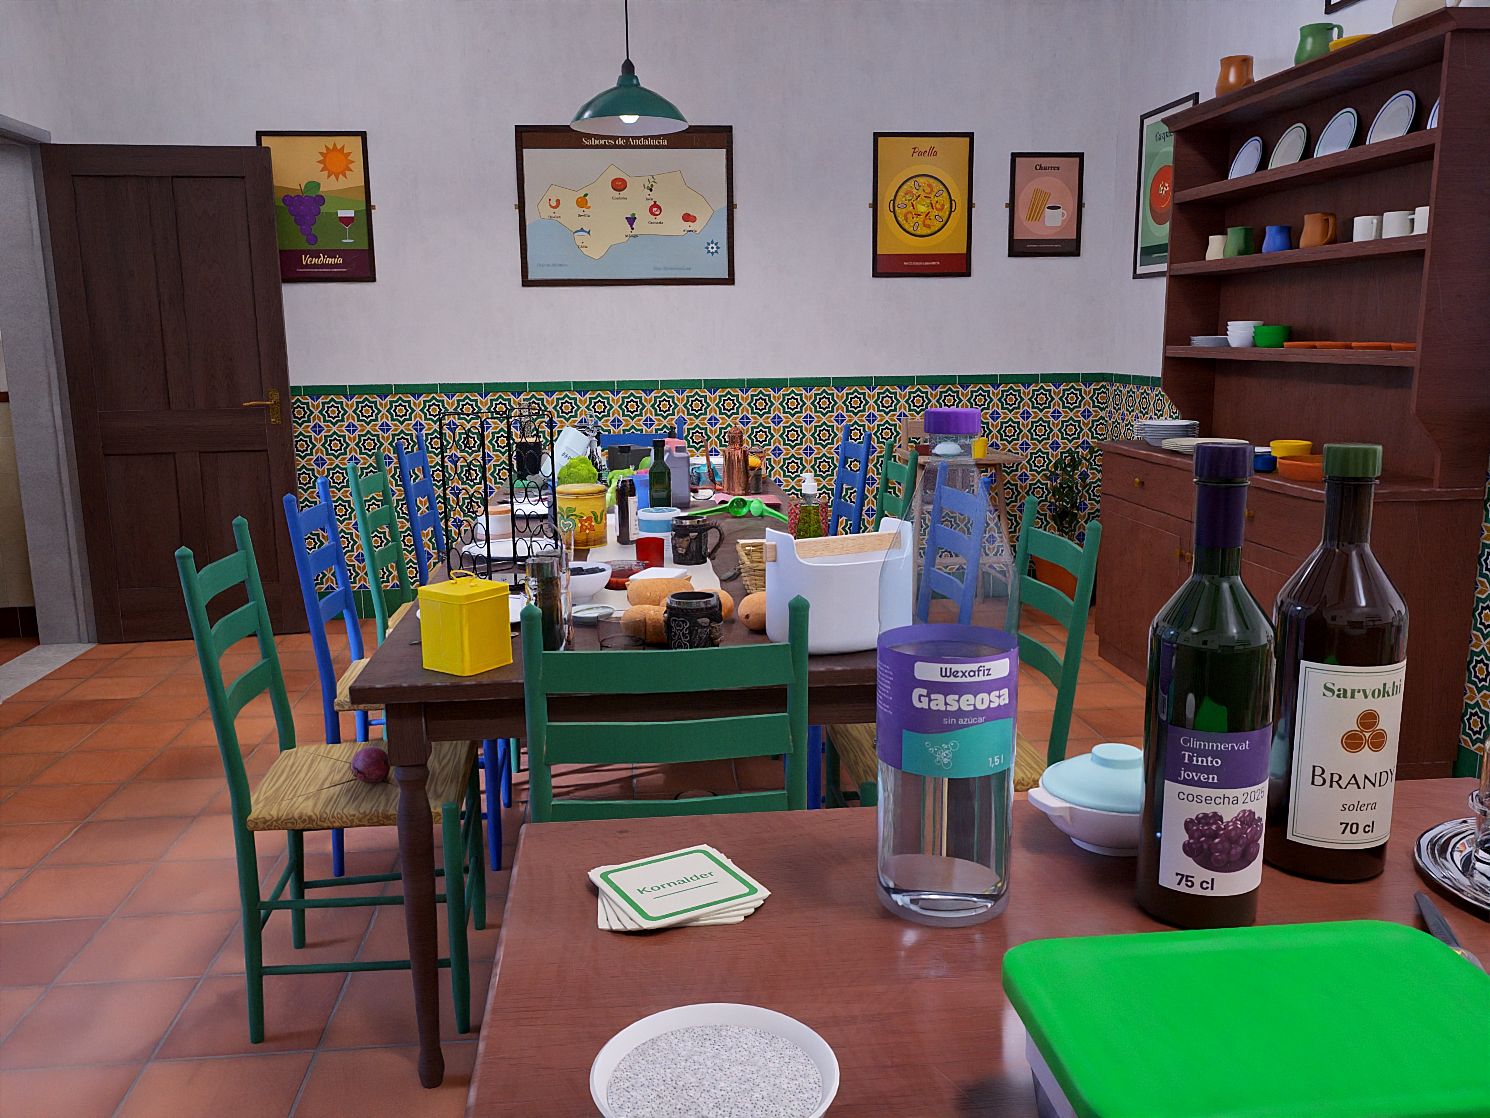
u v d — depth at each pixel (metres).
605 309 5.550
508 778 3.376
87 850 3.149
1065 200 5.647
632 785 3.553
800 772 1.719
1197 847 0.750
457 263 5.450
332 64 5.246
